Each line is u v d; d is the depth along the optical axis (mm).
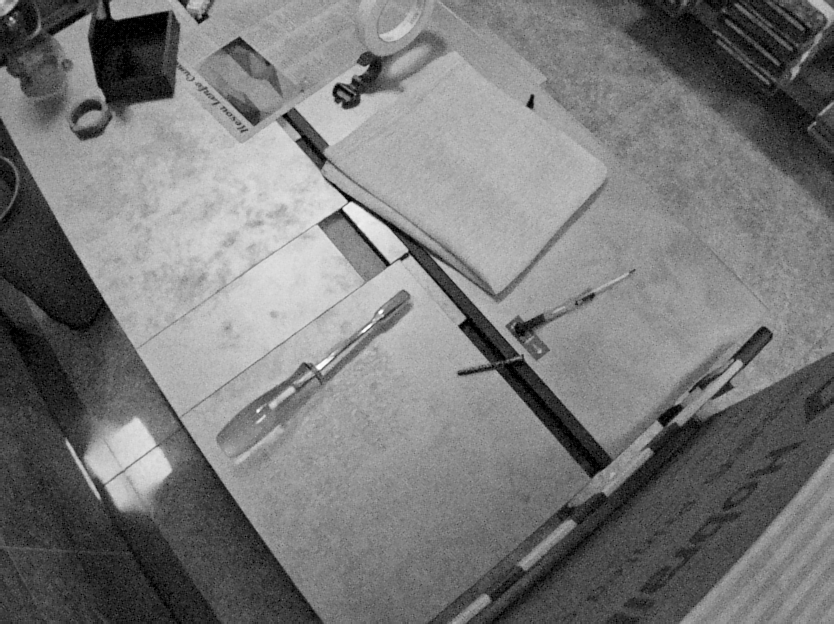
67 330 1438
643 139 1662
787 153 1662
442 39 802
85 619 749
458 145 706
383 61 786
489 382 635
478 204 686
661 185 1608
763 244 1551
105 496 1118
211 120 749
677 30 1822
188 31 804
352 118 752
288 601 1234
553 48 1776
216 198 709
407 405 625
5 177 1142
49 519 853
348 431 615
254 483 595
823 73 1534
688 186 1609
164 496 1304
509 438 615
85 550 895
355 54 789
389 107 751
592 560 469
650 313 665
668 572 308
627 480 608
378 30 805
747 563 241
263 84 769
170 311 658
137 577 1007
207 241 688
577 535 585
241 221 698
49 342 1426
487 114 737
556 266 683
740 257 1536
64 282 1267
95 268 675
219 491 1312
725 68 1771
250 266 678
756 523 270
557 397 630
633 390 634
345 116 753
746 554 242
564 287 674
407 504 590
